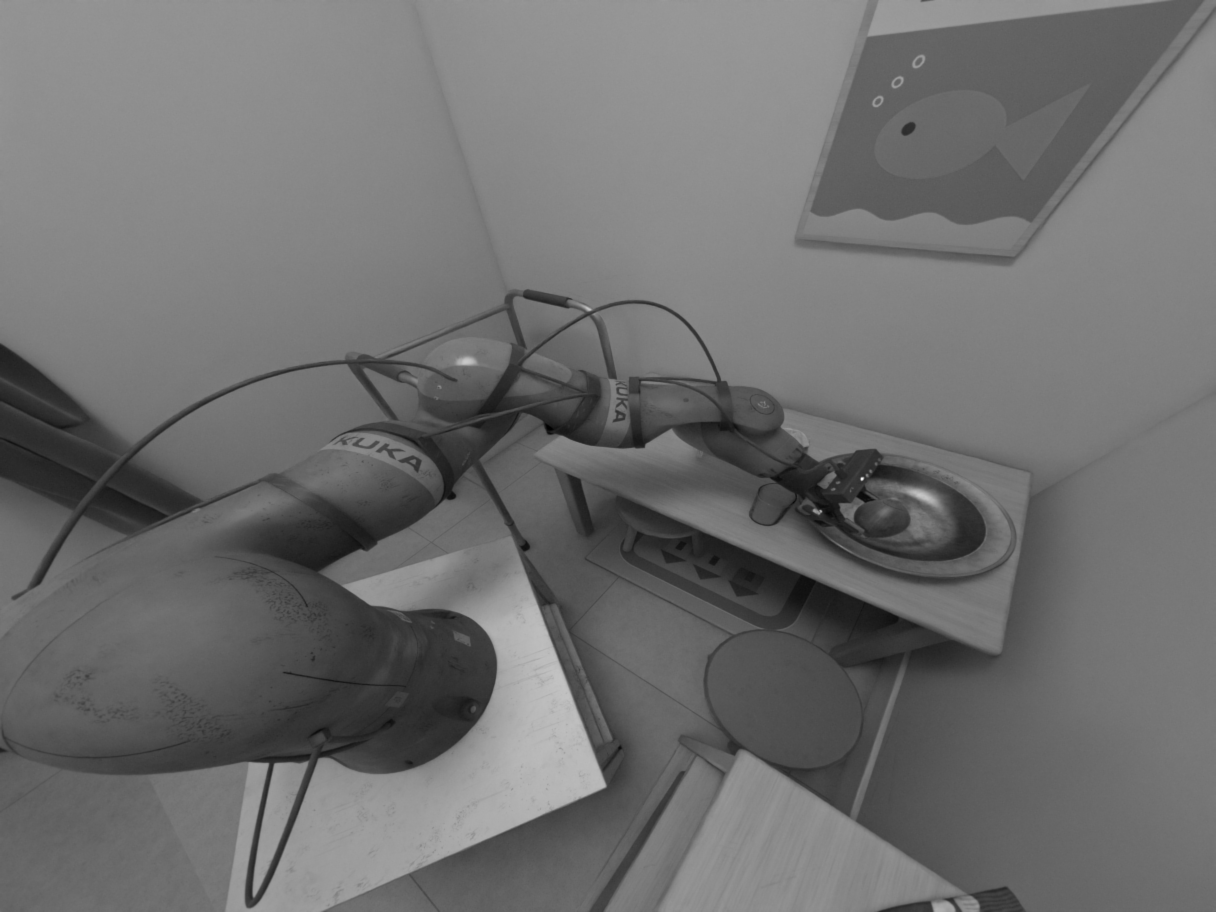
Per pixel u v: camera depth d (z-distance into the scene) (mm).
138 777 934
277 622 263
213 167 701
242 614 256
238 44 652
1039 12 438
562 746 503
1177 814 344
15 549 764
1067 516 731
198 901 778
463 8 746
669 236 872
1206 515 490
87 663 221
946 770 611
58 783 936
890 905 259
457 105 902
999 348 706
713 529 765
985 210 576
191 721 225
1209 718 366
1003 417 790
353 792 483
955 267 653
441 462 434
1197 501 513
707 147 708
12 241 592
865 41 517
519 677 566
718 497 823
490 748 506
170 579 264
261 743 253
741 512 790
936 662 817
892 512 602
